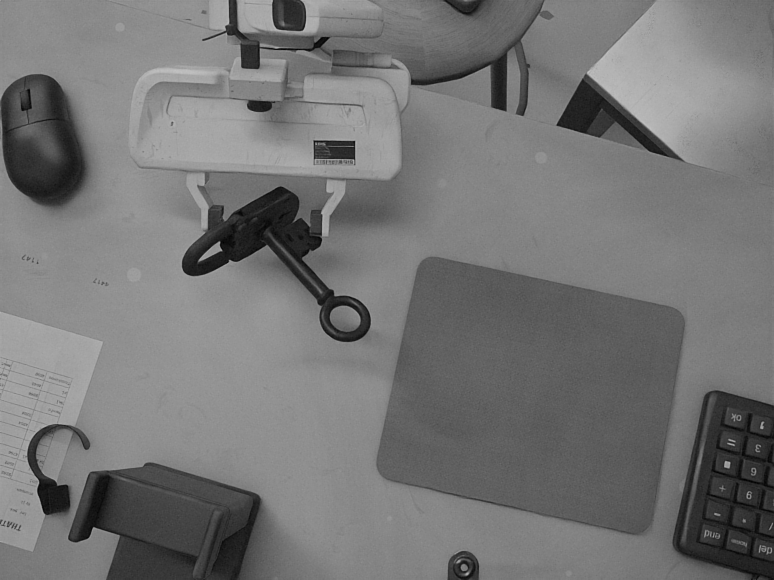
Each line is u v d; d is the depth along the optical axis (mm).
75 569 800
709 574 801
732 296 835
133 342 828
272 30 661
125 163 851
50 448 814
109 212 845
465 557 800
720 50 1041
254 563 801
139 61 865
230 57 866
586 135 856
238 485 810
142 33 869
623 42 1042
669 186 849
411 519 806
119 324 830
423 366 821
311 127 715
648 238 843
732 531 782
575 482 807
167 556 782
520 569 801
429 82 1145
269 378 824
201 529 656
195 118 713
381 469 809
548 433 813
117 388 822
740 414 800
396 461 810
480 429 814
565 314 828
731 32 1044
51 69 864
